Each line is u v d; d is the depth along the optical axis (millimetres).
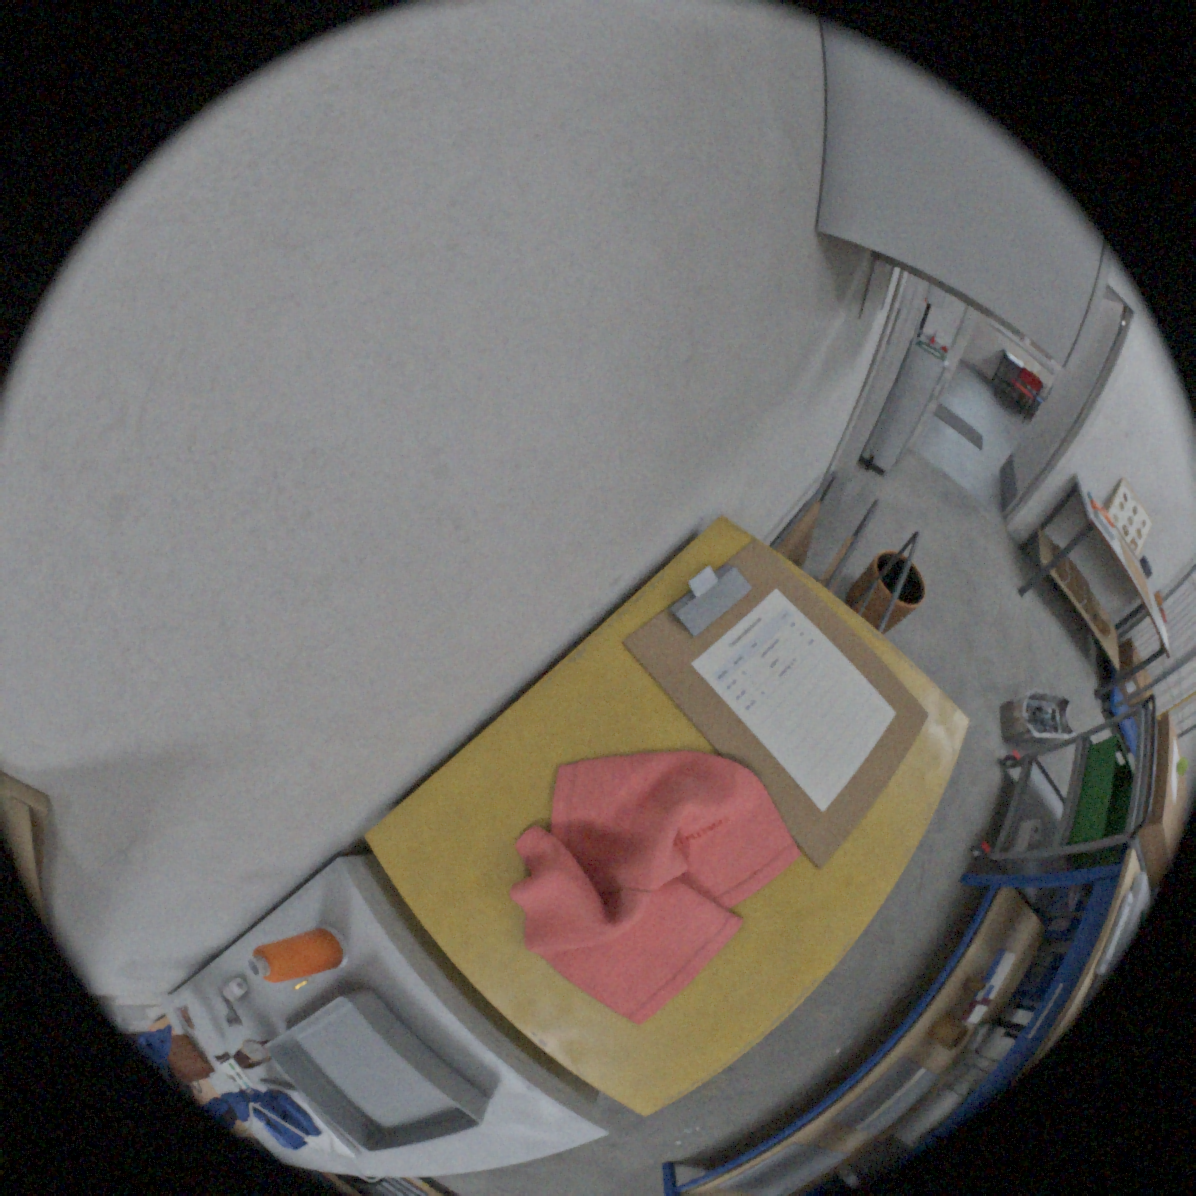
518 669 380
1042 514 1254
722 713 348
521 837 303
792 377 412
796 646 373
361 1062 150
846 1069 433
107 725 71
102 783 66
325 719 211
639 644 393
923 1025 348
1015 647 1208
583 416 220
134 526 65
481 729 407
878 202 134
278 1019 157
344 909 264
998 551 1519
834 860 262
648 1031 197
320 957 199
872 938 773
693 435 332
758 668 366
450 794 331
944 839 891
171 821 121
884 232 158
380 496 157
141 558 73
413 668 254
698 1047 180
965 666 1229
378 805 337
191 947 154
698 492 427
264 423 94
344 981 216
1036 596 1320
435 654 264
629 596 477
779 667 364
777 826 285
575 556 323
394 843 306
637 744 345
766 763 318
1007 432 2291
